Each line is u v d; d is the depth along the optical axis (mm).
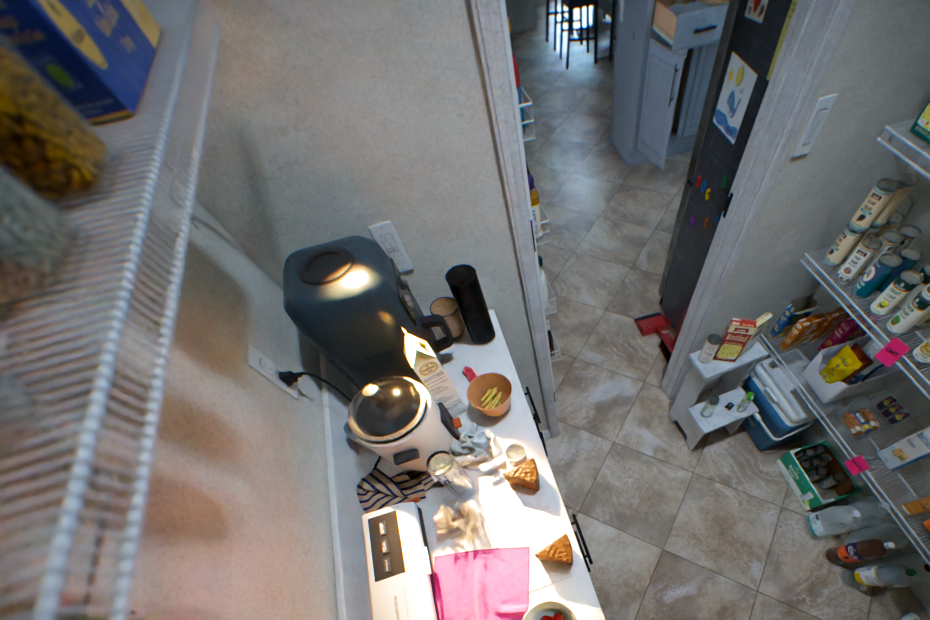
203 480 474
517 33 4071
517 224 854
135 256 234
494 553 765
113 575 347
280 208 692
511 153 725
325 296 644
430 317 851
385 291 674
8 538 289
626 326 2231
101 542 220
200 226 630
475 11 547
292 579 567
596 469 1854
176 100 328
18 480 306
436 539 790
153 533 394
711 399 1546
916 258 997
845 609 1527
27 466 314
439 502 825
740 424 1911
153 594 375
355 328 695
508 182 768
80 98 288
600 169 2918
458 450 840
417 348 688
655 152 2616
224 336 598
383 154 670
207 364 544
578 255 2518
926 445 1092
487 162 734
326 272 663
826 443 1695
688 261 1802
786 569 1605
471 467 847
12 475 165
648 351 2142
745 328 1281
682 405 1752
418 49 569
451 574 755
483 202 798
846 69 794
